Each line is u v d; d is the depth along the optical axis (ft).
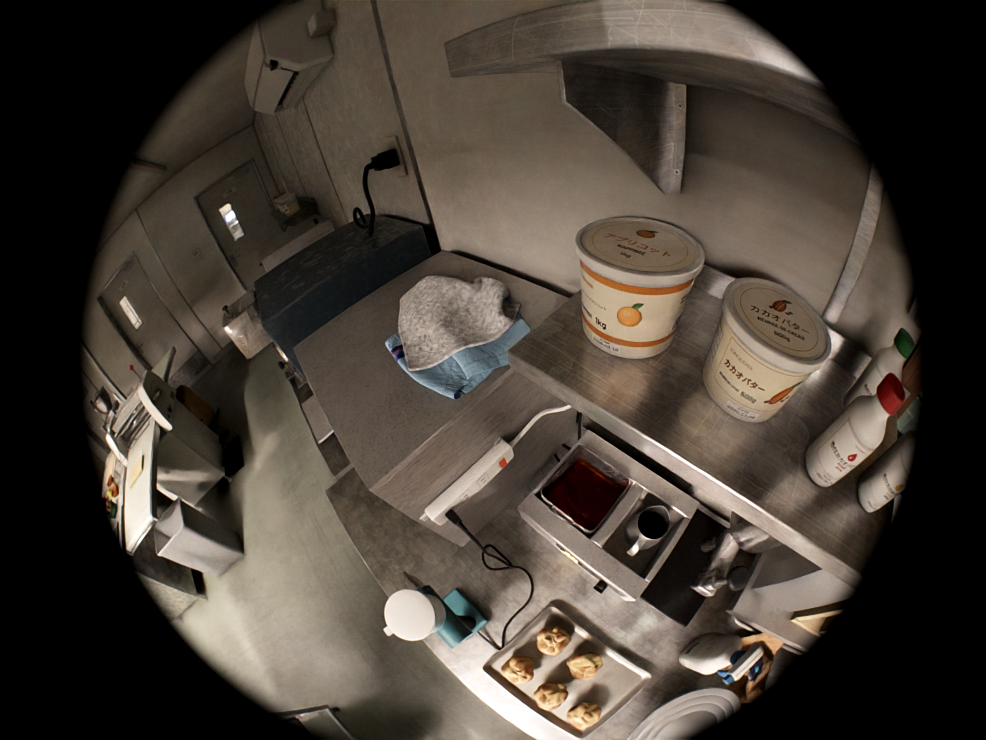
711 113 0.710
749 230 0.902
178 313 7.954
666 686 1.143
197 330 8.944
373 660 3.221
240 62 2.089
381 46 1.428
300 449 6.479
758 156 0.686
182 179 5.767
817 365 0.497
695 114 0.760
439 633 1.381
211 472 5.359
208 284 8.674
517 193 1.726
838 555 0.367
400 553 2.276
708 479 0.693
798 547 0.493
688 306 1.151
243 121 5.832
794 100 0.251
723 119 0.693
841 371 0.757
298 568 4.424
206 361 9.994
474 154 1.737
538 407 1.961
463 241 2.501
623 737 0.869
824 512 0.481
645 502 2.148
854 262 0.565
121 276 5.125
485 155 1.682
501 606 1.896
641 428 0.831
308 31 1.382
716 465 0.700
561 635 1.557
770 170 0.683
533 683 1.406
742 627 1.274
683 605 1.566
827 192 0.535
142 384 3.622
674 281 0.733
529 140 1.395
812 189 0.583
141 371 6.989
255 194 8.847
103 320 4.630
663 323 0.875
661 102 0.699
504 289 1.810
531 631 1.722
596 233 0.939
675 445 0.772
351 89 2.059
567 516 1.964
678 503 1.889
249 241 9.620
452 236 2.574
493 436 1.705
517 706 1.269
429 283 1.961
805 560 0.868
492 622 1.810
